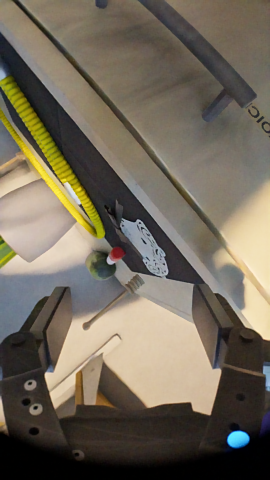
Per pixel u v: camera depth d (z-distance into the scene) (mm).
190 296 201
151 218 155
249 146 170
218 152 160
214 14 201
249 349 71
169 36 177
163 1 128
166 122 155
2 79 192
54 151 231
